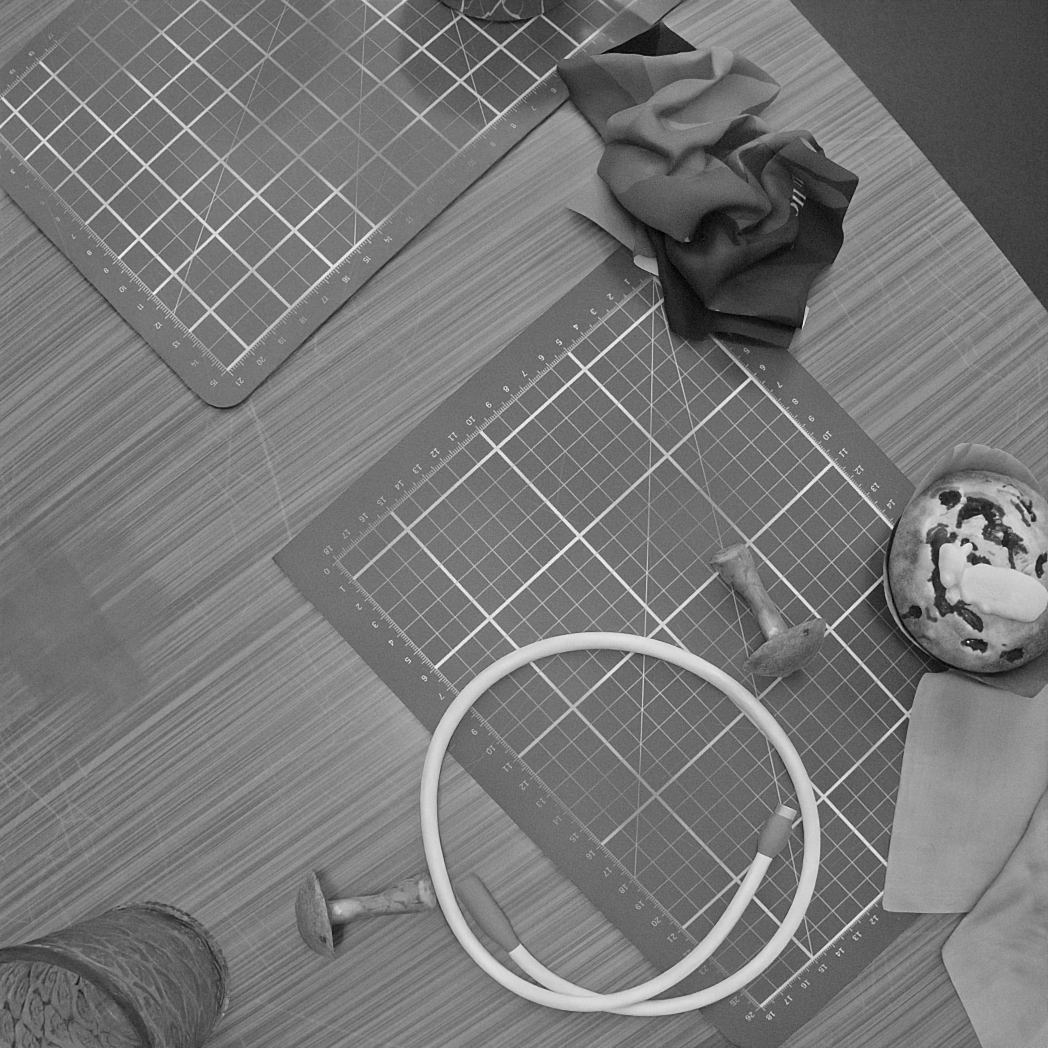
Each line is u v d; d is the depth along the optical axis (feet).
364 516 1.711
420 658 1.690
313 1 1.797
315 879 1.589
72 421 1.738
